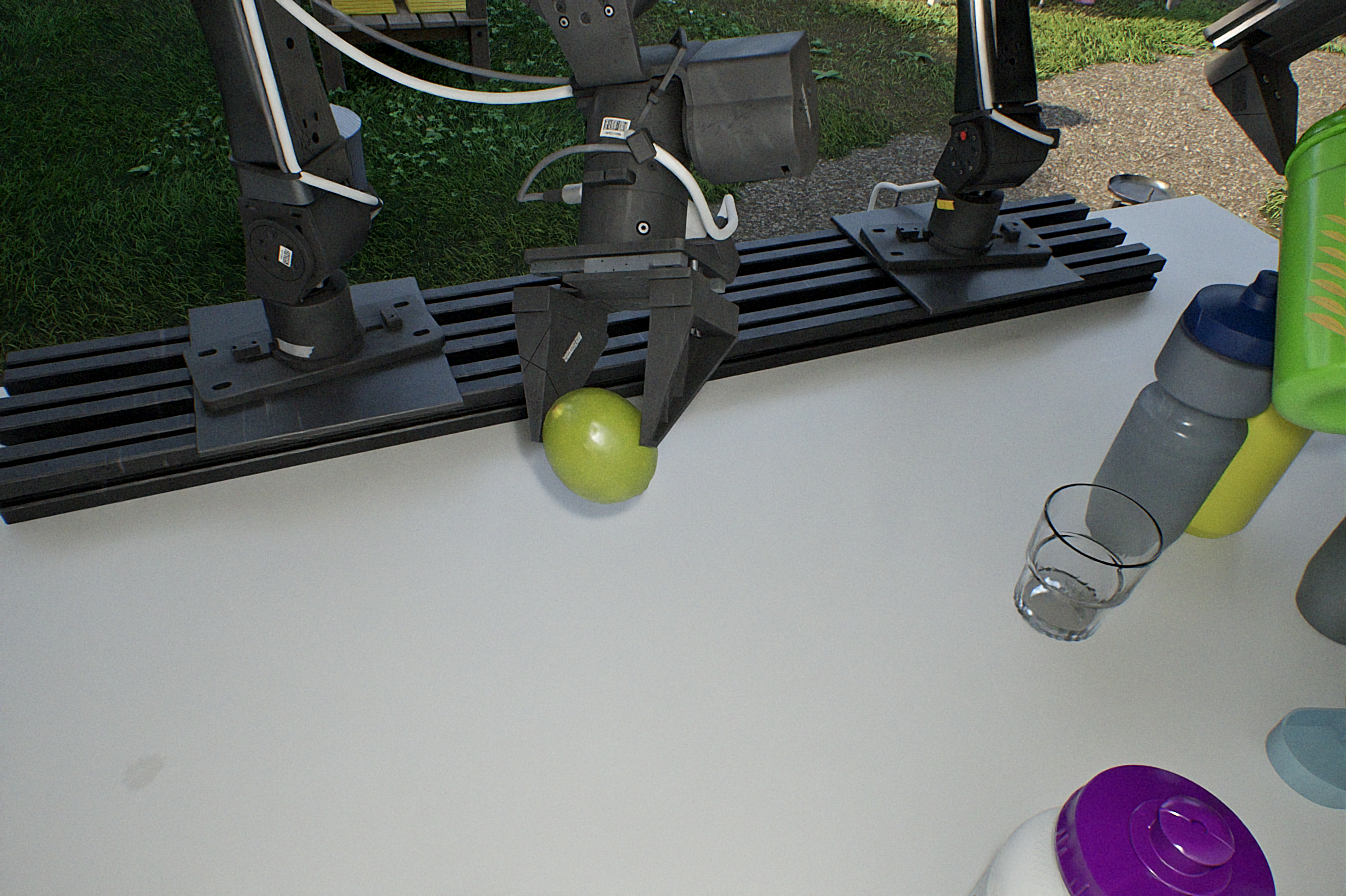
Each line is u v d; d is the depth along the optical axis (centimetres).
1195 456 61.5
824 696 58.9
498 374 75.6
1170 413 61.9
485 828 50.9
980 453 78.2
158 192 245.7
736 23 389.8
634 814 52.1
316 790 51.7
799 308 85.6
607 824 51.6
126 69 305.7
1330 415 49.1
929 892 50.1
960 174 86.7
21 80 290.5
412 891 48.1
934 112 332.3
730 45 48.9
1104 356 90.7
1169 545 68.4
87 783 51.0
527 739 55.1
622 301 54.3
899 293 88.9
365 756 53.5
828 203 271.8
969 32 82.9
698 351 53.1
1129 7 456.7
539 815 51.7
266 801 51.1
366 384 71.5
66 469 63.2
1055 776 55.9
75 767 51.7
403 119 287.0
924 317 88.6
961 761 56.2
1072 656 62.8
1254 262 108.0
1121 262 97.0
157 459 65.4
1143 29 421.8
